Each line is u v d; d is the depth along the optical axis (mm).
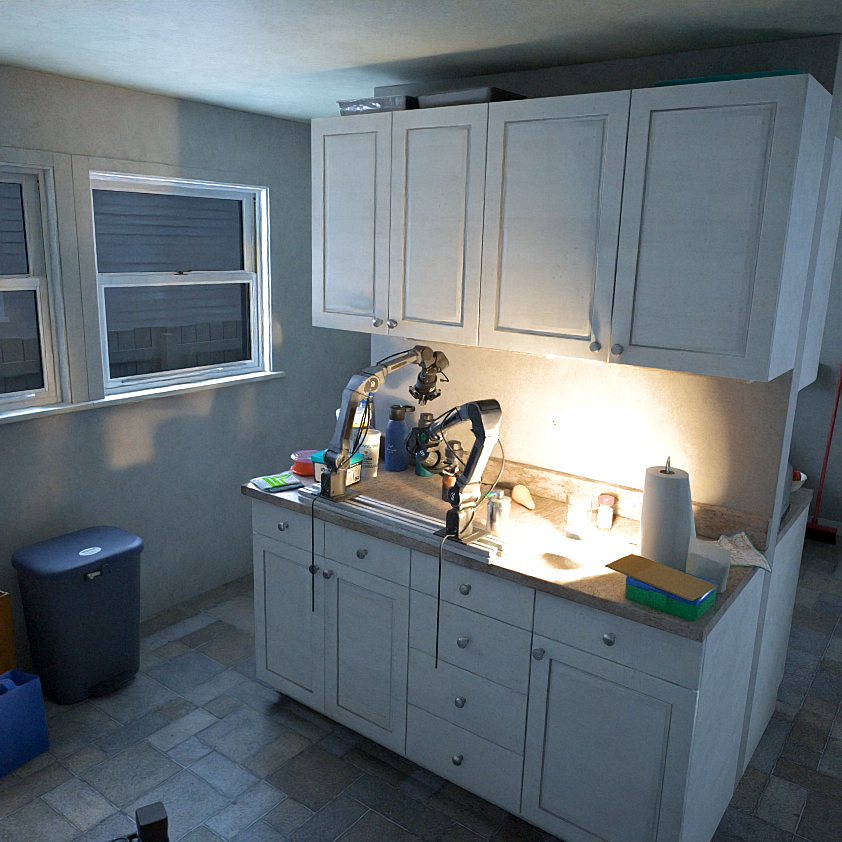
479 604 2310
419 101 2580
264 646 2979
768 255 1943
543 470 2806
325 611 2732
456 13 1993
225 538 4034
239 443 4007
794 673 3383
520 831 2427
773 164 1901
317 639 2784
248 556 4189
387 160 2601
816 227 2208
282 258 4042
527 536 2437
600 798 2170
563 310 2307
